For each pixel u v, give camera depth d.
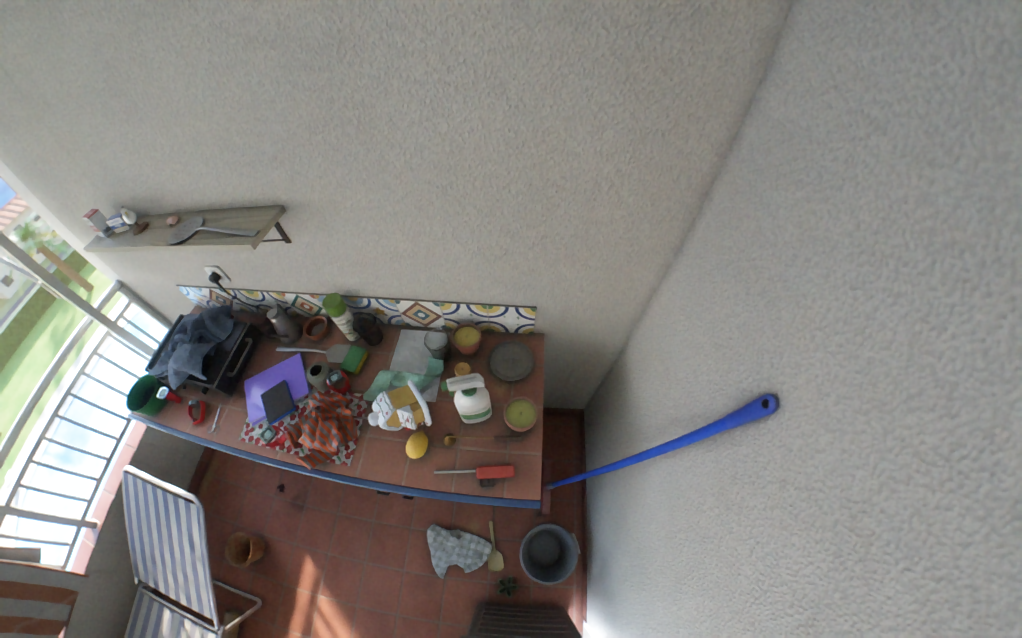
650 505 0.727
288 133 0.529
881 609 0.158
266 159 0.575
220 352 0.908
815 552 0.254
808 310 0.331
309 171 0.603
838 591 0.209
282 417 0.836
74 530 0.696
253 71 0.426
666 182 0.576
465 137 0.539
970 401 0.137
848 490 0.236
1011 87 0.092
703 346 0.586
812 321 0.323
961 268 0.152
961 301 0.152
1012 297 0.112
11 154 0.459
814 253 0.322
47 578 0.516
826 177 0.297
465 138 0.541
